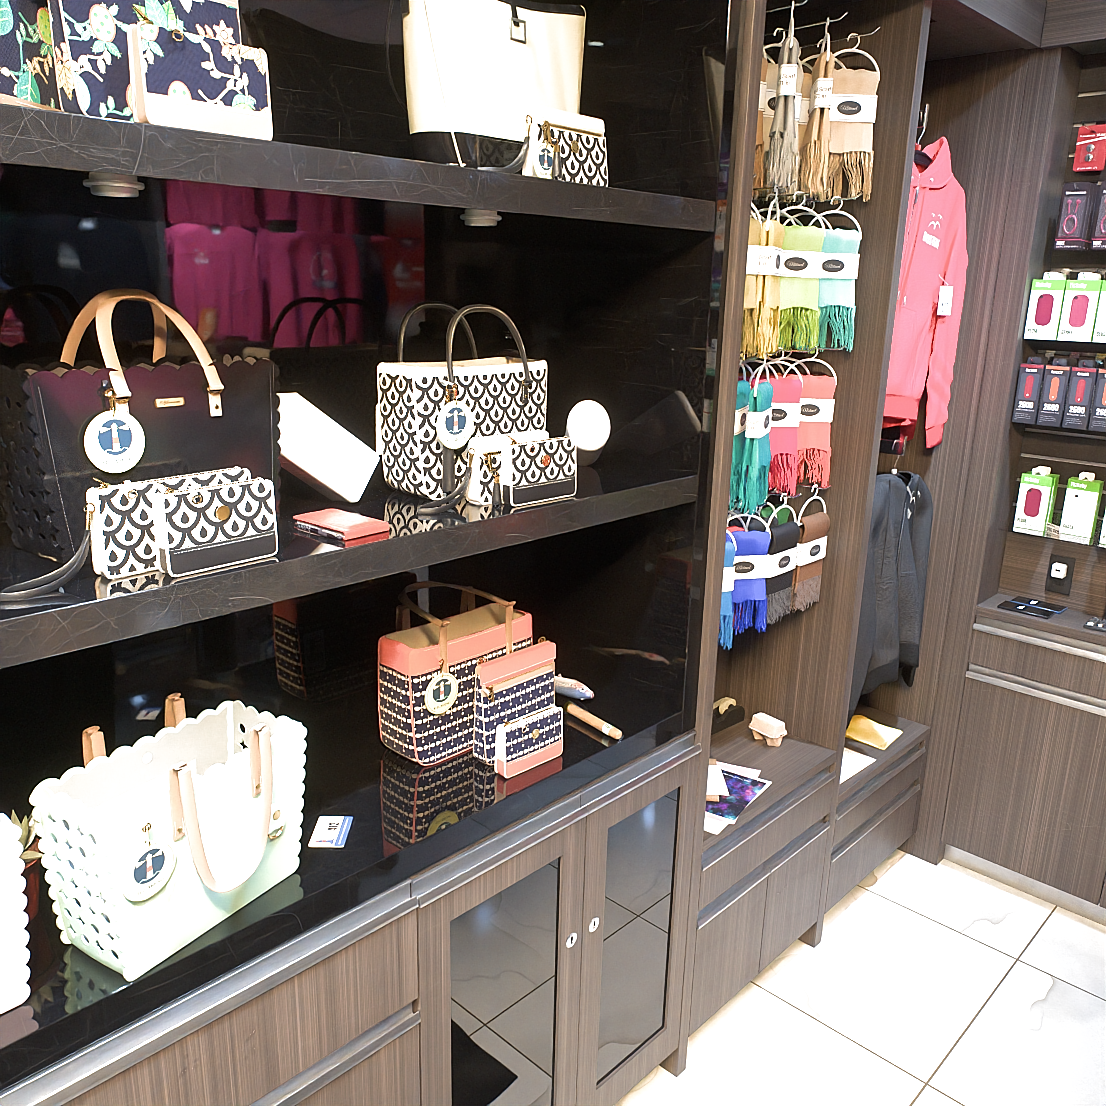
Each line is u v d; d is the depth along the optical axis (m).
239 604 1.168
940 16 2.249
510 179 1.340
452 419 1.496
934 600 2.955
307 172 1.116
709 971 2.262
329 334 1.651
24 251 1.286
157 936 1.187
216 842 1.237
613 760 1.819
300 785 1.362
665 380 1.840
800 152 2.170
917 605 2.723
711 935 2.231
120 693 1.512
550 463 1.559
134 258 1.391
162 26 1.031
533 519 1.518
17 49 0.962
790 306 2.125
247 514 1.181
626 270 1.856
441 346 1.834
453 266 1.815
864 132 2.122
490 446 1.525
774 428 2.217
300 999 1.352
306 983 1.354
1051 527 2.761
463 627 1.855
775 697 2.644
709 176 1.692
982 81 2.594
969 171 2.658
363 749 1.767
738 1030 2.403
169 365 1.209
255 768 1.267
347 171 1.153
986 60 2.578
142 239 1.393
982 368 2.731
